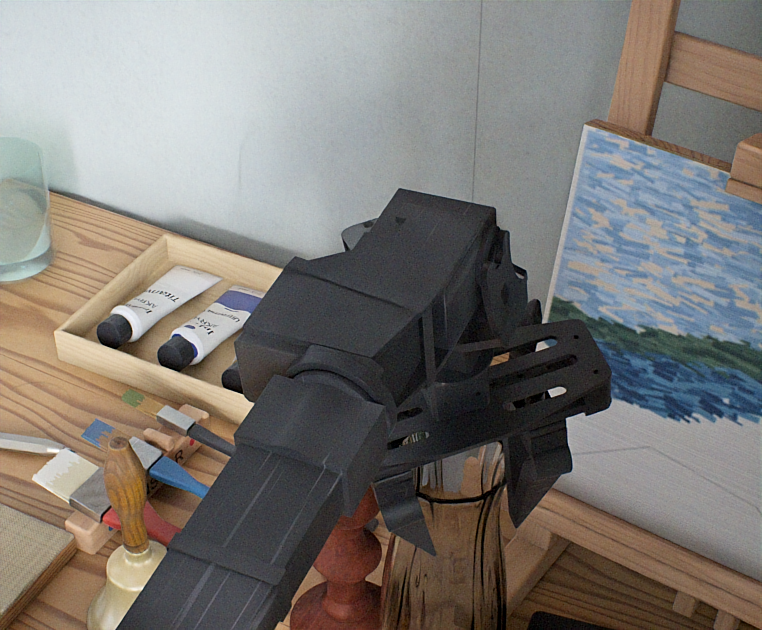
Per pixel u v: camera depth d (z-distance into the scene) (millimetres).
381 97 1128
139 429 1084
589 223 841
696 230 803
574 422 886
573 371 675
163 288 1203
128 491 842
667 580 848
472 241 571
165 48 1216
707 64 803
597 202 834
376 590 937
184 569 464
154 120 1270
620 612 934
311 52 1139
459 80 1081
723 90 802
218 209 1290
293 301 548
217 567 465
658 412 850
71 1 1243
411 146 1139
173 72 1227
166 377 1097
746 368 808
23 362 1150
